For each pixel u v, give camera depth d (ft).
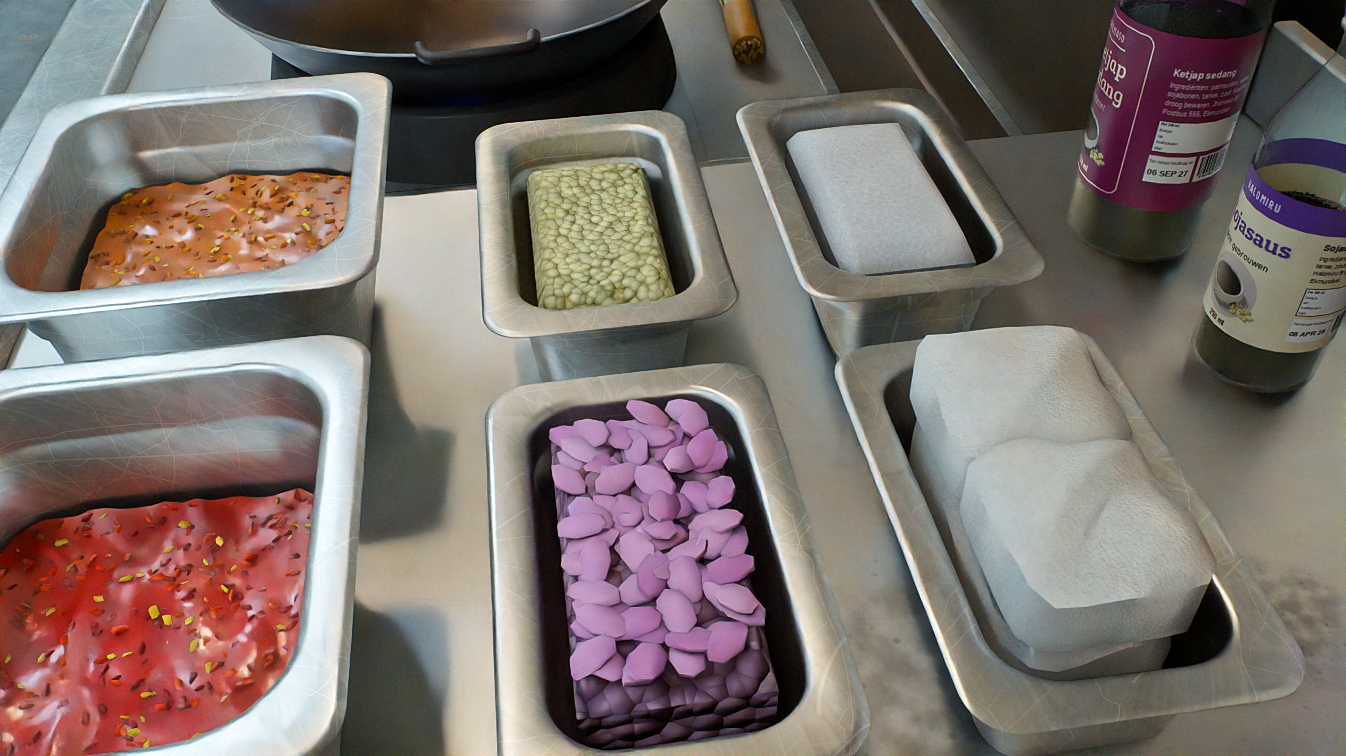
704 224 1.724
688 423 1.354
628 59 3.080
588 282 1.673
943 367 1.329
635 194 1.841
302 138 1.869
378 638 1.433
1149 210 1.901
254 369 1.326
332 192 1.842
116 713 1.192
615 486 1.287
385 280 1.991
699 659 1.116
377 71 2.726
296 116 1.846
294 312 1.510
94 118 1.774
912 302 1.655
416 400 1.760
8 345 2.478
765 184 1.804
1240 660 1.137
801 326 1.875
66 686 1.219
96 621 1.277
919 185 1.789
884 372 1.467
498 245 1.691
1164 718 1.223
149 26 3.653
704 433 1.343
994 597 1.248
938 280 1.610
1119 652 1.188
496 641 1.171
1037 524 1.150
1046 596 1.110
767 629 1.277
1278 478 1.606
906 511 1.291
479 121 2.890
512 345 1.853
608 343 1.638
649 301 1.588
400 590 1.489
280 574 1.316
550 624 1.267
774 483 1.325
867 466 1.638
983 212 1.738
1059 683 1.120
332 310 1.564
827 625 1.175
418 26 3.509
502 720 1.103
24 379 1.312
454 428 1.712
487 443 1.387
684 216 1.742
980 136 3.288
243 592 1.303
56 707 1.199
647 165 1.973
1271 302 1.624
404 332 1.883
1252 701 1.106
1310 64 2.144
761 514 1.303
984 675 1.130
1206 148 1.827
